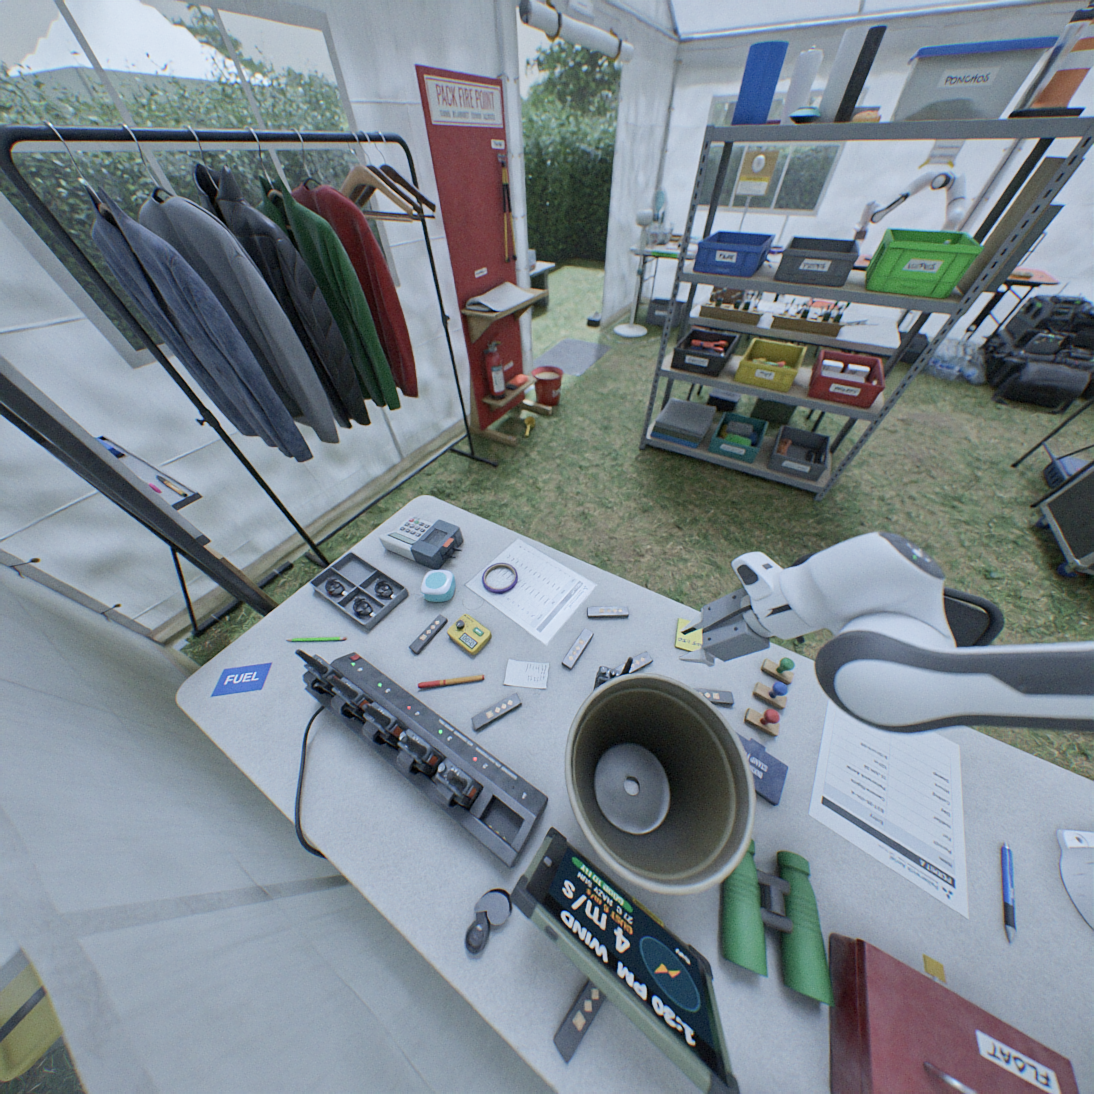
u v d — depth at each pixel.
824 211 3.588
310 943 0.538
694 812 0.530
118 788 0.559
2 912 0.314
